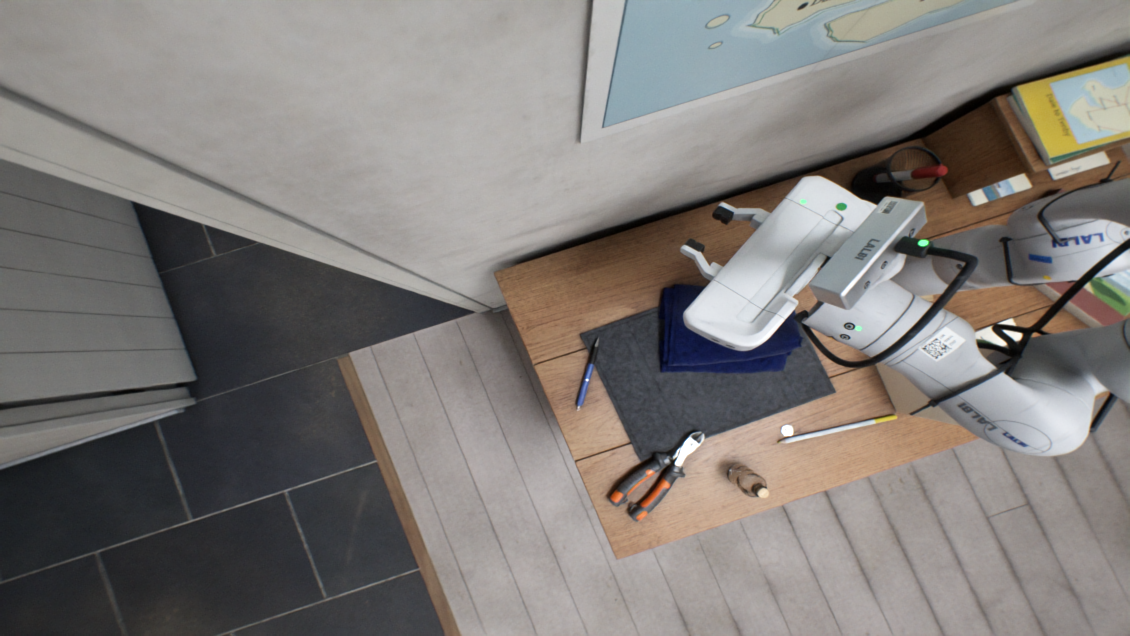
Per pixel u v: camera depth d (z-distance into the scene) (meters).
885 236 0.316
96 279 1.325
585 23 0.262
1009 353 0.379
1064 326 0.812
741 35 0.319
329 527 1.492
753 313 0.433
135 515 1.493
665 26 0.281
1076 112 0.674
